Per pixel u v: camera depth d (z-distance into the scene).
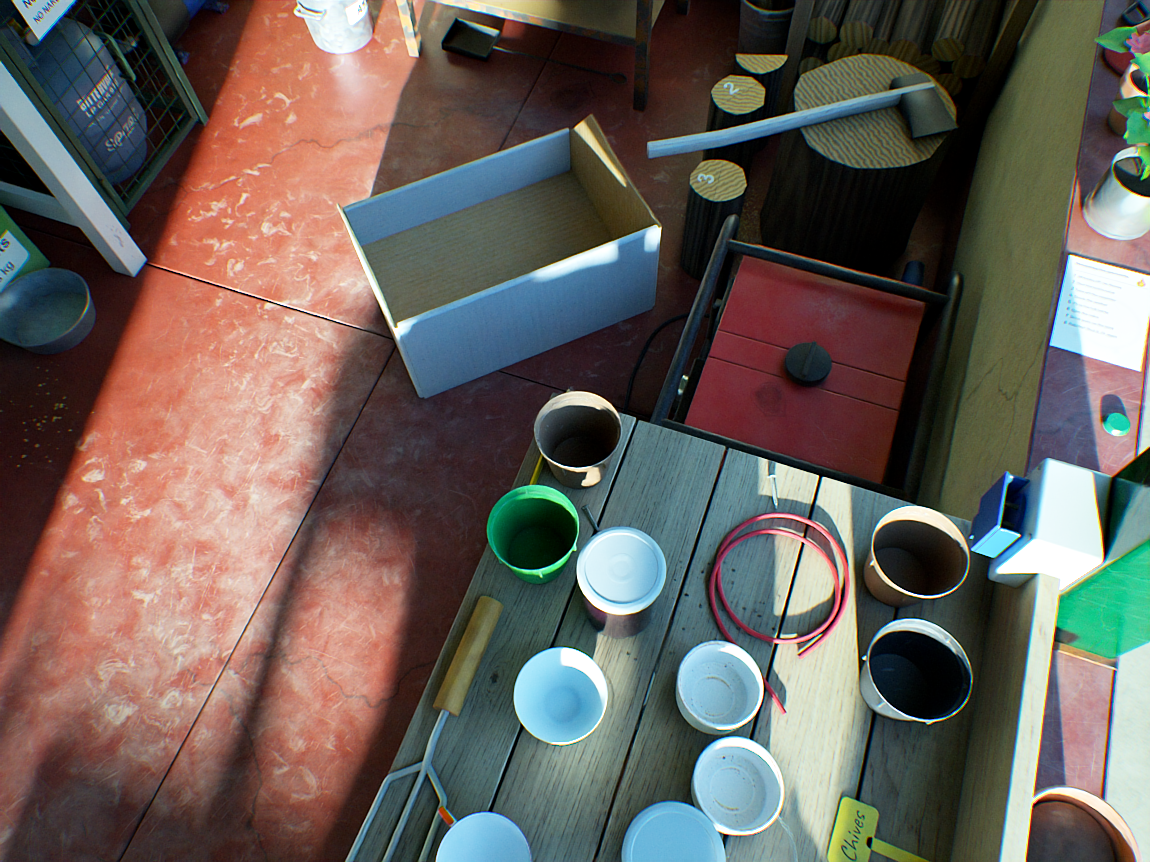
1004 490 0.847
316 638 1.854
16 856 1.689
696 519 1.007
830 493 1.016
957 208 2.222
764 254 1.667
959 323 1.742
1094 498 0.818
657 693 0.923
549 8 2.355
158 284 2.275
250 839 1.688
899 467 1.890
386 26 2.678
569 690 0.919
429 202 2.279
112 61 2.264
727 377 1.589
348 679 1.814
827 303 1.653
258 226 2.351
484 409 2.084
